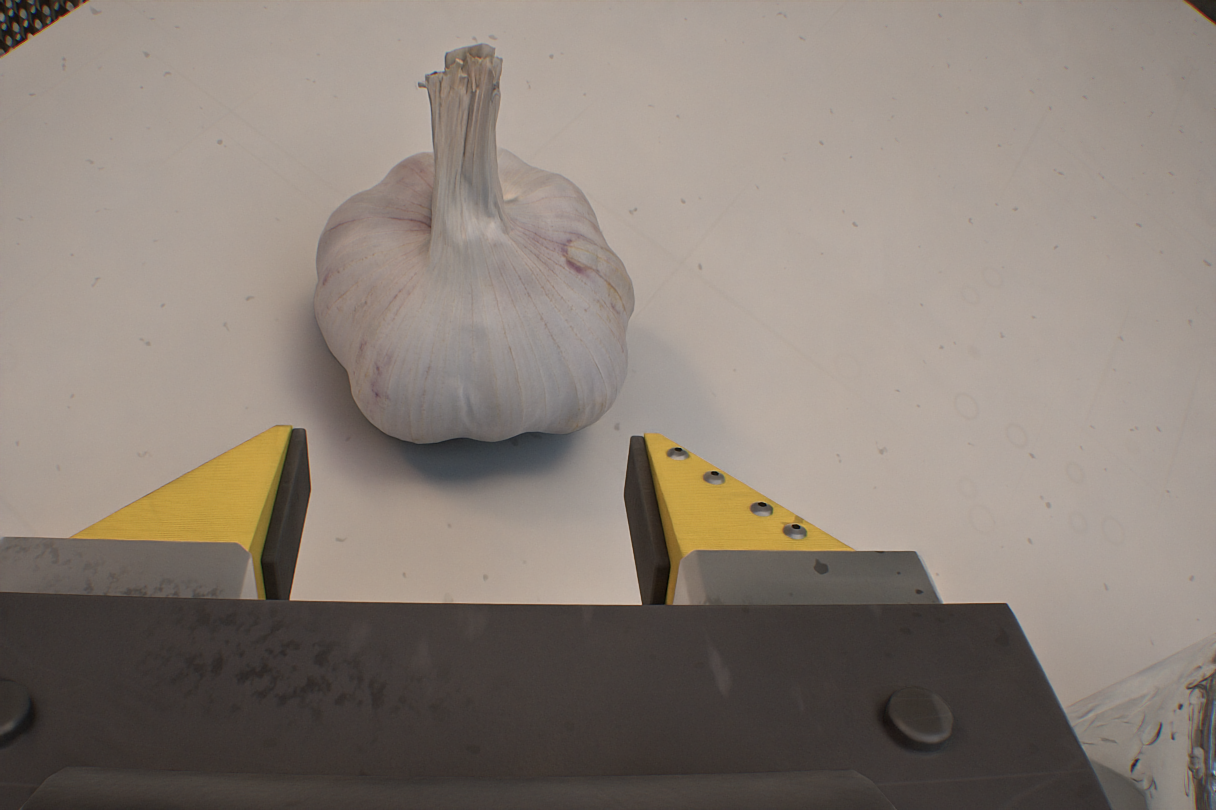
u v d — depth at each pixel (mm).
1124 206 285
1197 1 1874
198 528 116
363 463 198
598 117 254
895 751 83
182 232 214
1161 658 215
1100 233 277
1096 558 224
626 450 211
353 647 87
